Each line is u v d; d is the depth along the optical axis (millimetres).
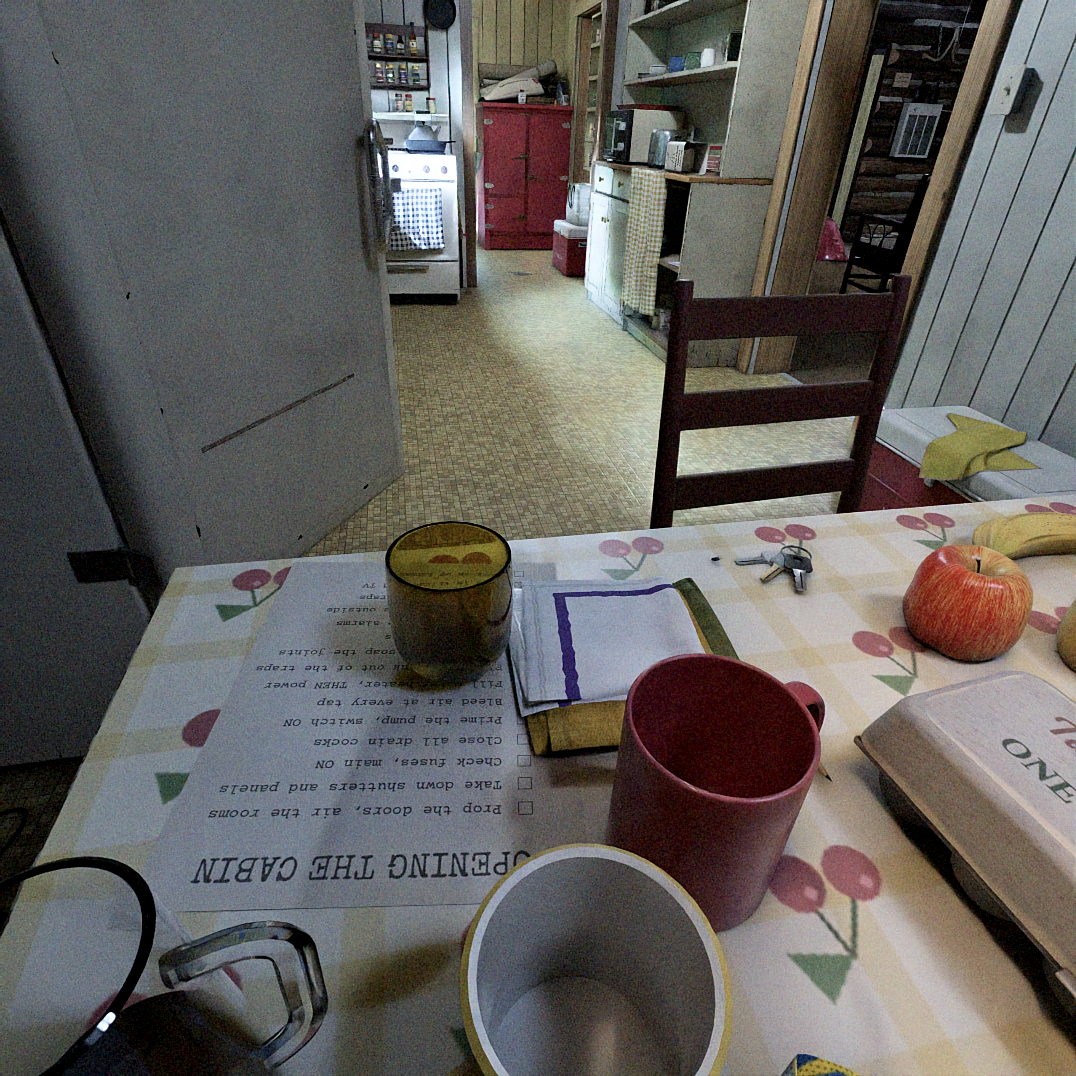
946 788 297
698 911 208
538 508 2108
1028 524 549
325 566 520
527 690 401
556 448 2511
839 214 7745
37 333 814
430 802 342
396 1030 256
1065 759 294
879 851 327
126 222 793
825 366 3550
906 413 1901
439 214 4062
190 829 324
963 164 2013
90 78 719
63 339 806
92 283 775
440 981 271
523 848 322
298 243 1075
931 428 1807
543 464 2387
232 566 516
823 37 2622
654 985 238
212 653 432
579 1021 254
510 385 3110
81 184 736
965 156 2004
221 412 998
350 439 1335
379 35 4039
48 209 720
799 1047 255
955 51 4961
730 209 3043
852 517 618
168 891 298
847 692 421
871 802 352
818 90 2722
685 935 212
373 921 290
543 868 221
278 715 388
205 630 451
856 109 7235
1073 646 437
